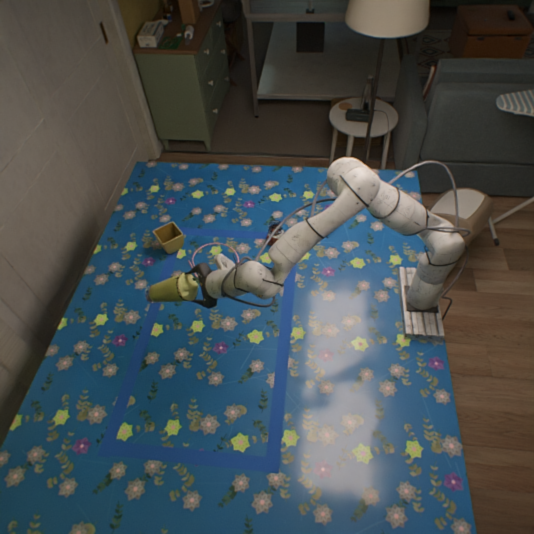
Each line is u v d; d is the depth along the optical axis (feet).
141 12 9.931
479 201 7.333
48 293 7.191
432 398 4.203
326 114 12.371
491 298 8.255
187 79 9.900
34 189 6.676
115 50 9.126
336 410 4.164
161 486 3.800
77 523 3.644
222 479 3.817
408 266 5.231
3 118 5.941
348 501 3.672
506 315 8.008
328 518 3.599
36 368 6.020
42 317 7.056
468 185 9.660
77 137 7.995
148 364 4.542
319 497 3.699
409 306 4.694
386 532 3.521
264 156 11.246
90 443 4.054
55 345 4.727
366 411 4.147
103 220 8.852
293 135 11.793
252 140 11.719
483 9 13.155
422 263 4.225
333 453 3.919
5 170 6.027
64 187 7.453
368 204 3.136
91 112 8.419
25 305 6.621
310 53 13.138
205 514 3.651
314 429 4.059
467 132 8.632
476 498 6.151
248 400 4.258
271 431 4.061
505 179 9.425
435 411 4.123
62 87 7.433
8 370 5.546
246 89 13.396
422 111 8.770
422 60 14.096
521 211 9.671
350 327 4.731
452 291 8.389
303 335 4.691
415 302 4.621
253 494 3.733
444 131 8.677
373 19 6.090
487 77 8.199
